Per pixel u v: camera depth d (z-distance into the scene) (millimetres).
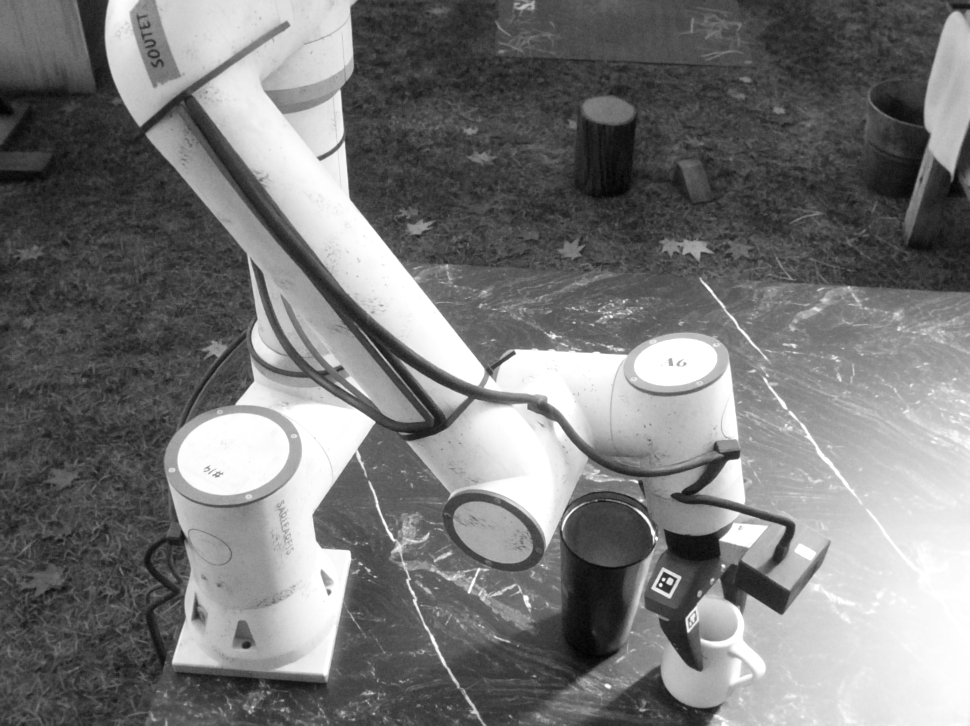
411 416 769
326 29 795
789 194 3276
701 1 4273
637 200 3230
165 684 1034
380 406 779
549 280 1502
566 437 834
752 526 895
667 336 870
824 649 1077
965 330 1442
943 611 1112
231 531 924
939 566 1155
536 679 1048
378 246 749
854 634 1091
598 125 3102
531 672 1054
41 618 2131
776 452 1273
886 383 1364
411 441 789
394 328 746
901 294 1496
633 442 848
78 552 2252
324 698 1028
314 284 704
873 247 3096
